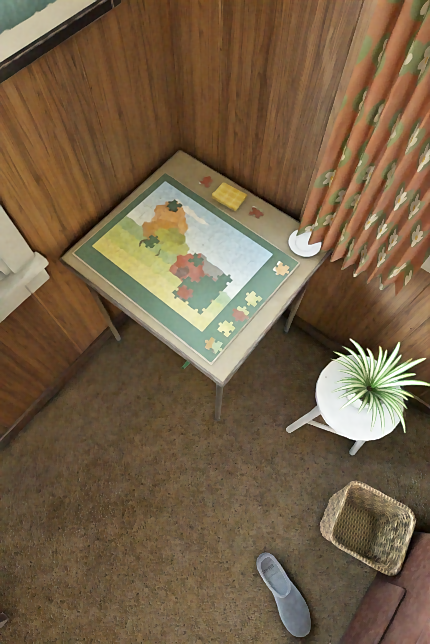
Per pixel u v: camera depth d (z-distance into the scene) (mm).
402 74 708
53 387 1743
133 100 1169
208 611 1482
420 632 1046
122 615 1476
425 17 627
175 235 1295
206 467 1676
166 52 1164
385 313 1450
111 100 1104
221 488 1645
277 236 1306
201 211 1332
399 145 825
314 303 1701
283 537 1577
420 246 996
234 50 1052
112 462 1682
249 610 1484
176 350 1162
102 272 1244
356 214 989
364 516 1600
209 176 1398
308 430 1736
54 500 1625
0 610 1481
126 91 1128
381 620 1190
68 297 1472
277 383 1816
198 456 1693
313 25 880
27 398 1650
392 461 1688
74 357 1765
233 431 1733
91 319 1694
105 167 1236
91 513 1607
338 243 1098
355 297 1493
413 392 1719
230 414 1761
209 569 1534
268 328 1184
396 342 1535
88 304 1608
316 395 1332
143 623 1467
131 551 1556
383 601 1249
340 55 891
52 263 1296
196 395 1793
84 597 1497
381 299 1407
